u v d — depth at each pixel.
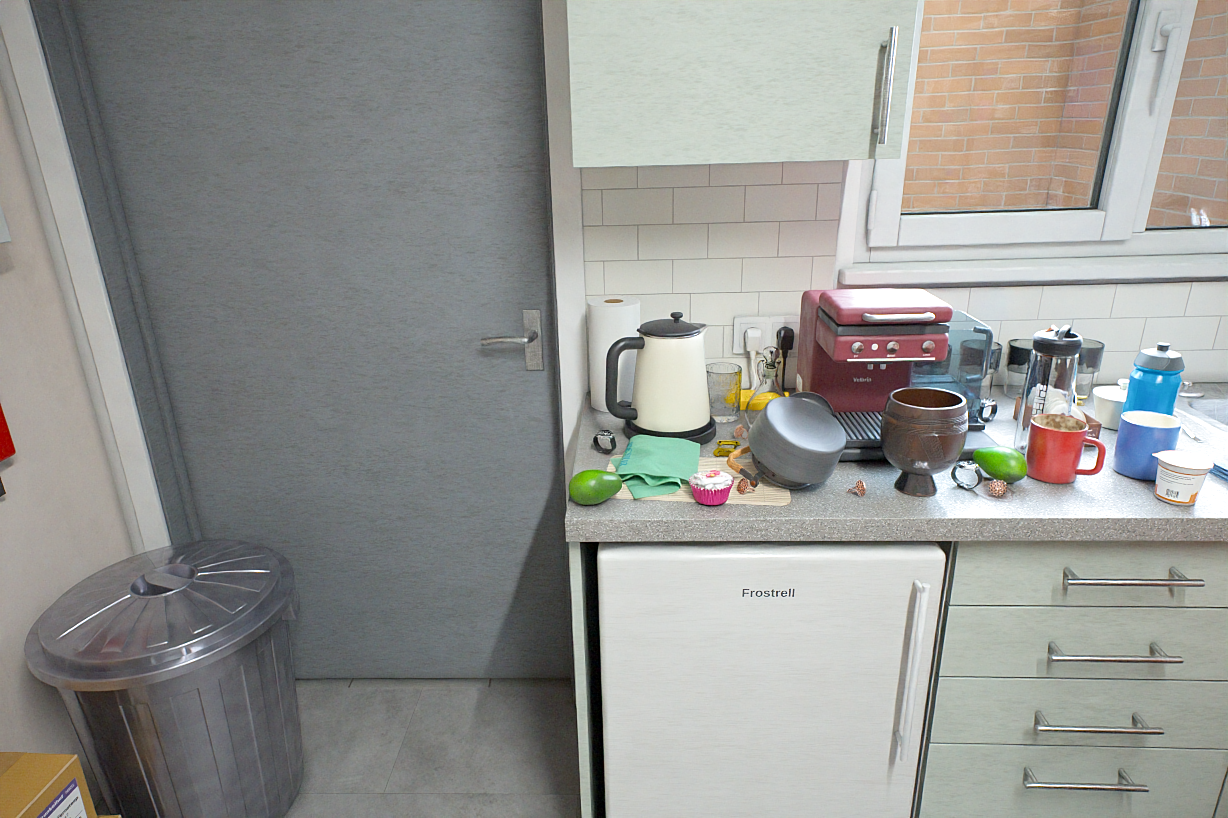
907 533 1.201
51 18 1.603
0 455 1.539
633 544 1.263
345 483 2.017
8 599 1.610
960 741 1.385
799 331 1.584
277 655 1.704
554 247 1.673
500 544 2.064
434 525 2.051
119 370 1.809
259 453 1.996
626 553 1.240
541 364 1.878
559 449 1.961
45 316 1.715
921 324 1.297
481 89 1.672
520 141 1.706
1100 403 1.491
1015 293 1.676
